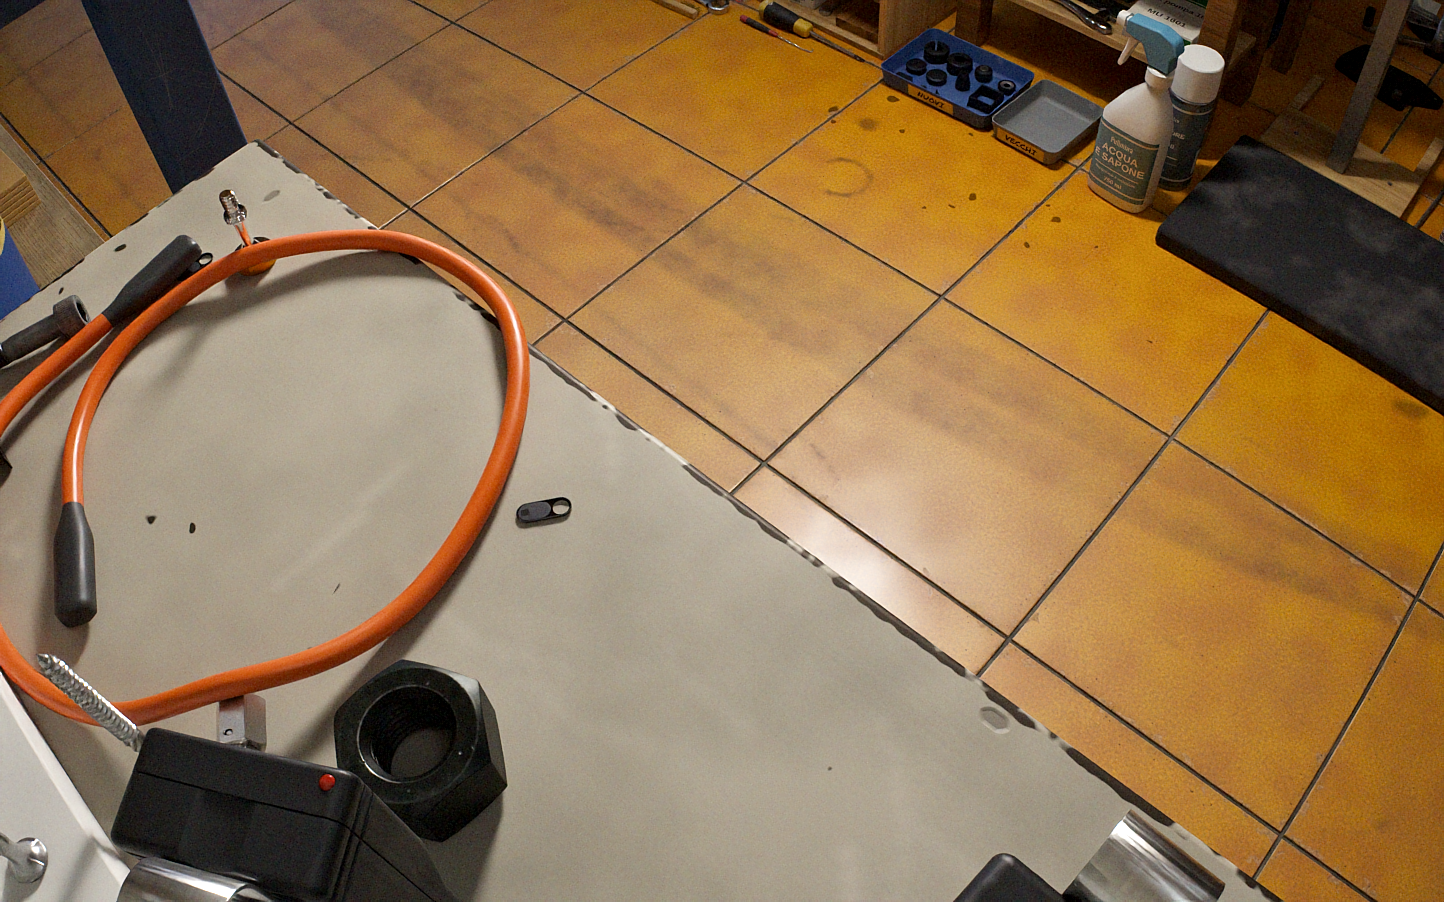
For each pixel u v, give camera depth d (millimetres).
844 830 297
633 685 325
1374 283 1374
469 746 289
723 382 1358
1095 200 1520
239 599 346
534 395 390
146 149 1707
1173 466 1258
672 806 303
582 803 305
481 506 355
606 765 311
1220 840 1005
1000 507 1238
